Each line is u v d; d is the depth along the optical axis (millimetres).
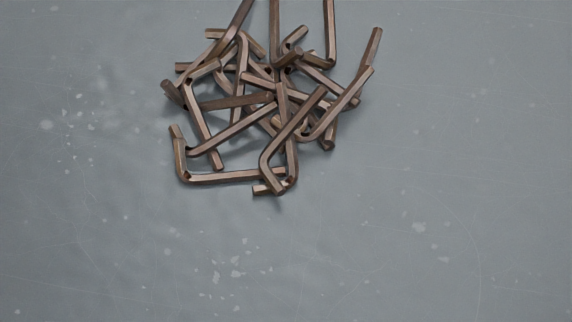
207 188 635
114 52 675
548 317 602
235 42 659
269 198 633
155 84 665
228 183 637
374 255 617
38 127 653
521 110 656
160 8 688
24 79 667
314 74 653
